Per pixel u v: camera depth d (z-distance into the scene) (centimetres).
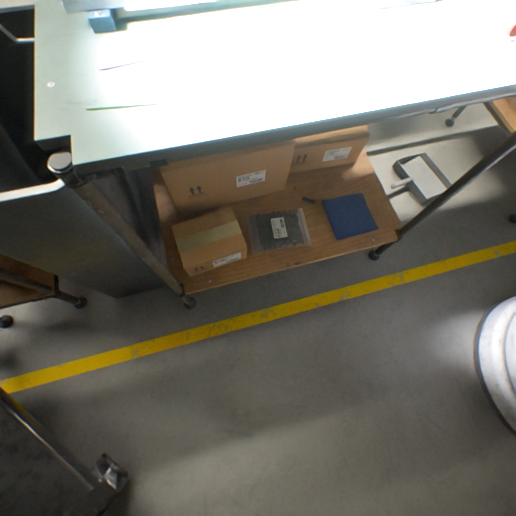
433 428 103.0
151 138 33.6
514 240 132.5
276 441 99.6
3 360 105.7
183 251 87.9
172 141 33.6
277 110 36.0
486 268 126.8
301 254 100.0
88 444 97.2
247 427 100.8
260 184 100.7
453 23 44.1
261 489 94.5
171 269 96.2
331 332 114.0
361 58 40.3
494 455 100.6
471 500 95.6
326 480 96.1
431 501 95.1
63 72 37.0
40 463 79.0
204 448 98.0
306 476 96.3
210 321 113.7
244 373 107.2
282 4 44.1
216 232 90.6
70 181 35.2
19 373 104.3
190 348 109.7
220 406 102.9
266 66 38.9
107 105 35.2
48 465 78.9
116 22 41.0
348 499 94.4
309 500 93.9
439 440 101.7
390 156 147.8
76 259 73.7
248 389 105.3
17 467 78.5
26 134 83.9
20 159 78.2
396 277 123.5
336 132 101.3
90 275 85.9
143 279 102.2
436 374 109.7
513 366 96.4
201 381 105.7
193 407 102.5
